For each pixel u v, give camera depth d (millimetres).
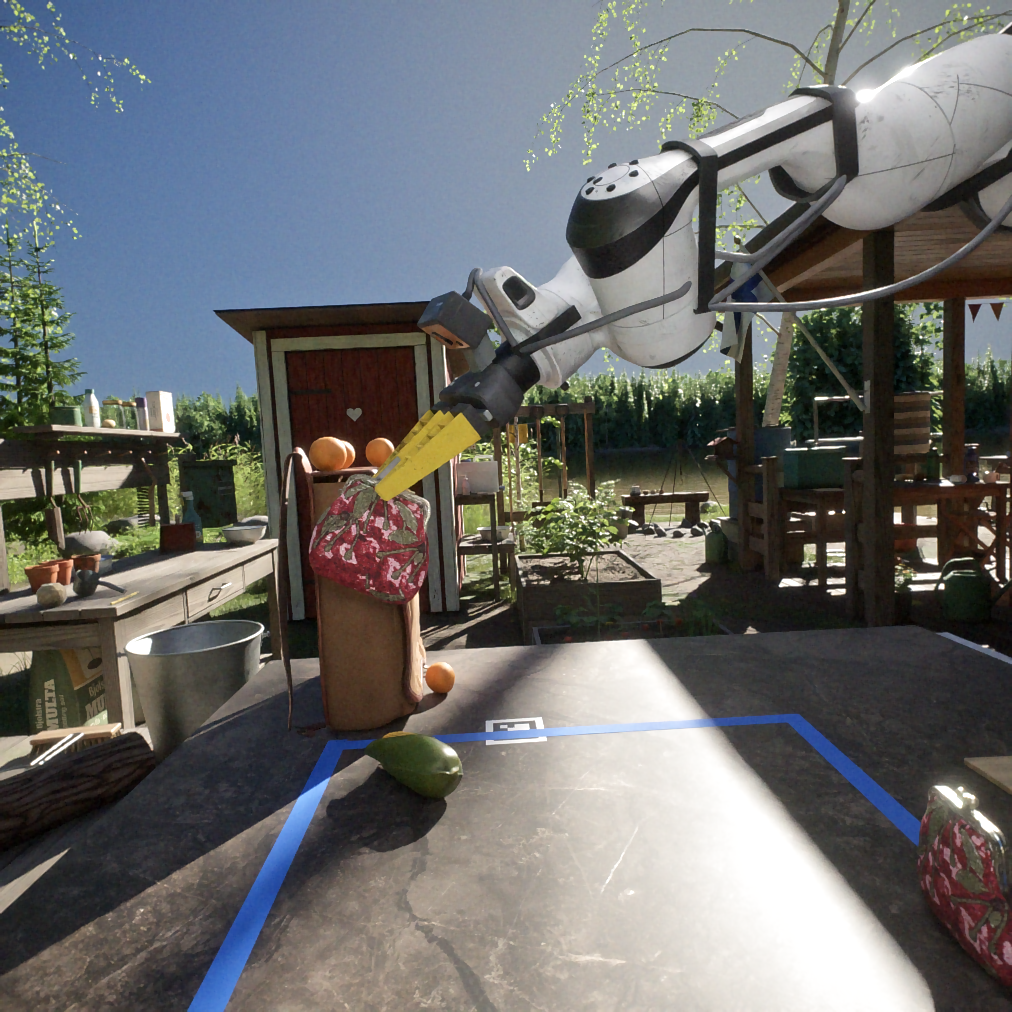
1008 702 978
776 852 650
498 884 621
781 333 10547
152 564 2781
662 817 718
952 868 517
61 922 606
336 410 4985
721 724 944
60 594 1992
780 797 747
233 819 760
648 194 529
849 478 4376
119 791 1328
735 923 558
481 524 10918
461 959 533
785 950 527
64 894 645
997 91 568
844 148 554
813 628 4279
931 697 1007
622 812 731
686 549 7683
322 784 829
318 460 962
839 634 1343
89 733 1584
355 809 766
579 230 557
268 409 4953
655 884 611
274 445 4975
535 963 525
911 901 576
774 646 1285
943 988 487
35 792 1212
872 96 583
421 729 979
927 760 817
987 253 5224
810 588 5404
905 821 692
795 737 894
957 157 580
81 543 9620
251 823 750
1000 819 690
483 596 5715
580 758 862
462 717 1015
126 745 1359
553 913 580
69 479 2604
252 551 3042
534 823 719
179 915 605
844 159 556
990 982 491
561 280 664
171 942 571
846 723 930
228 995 511
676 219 544
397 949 548
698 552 7415
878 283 3980
